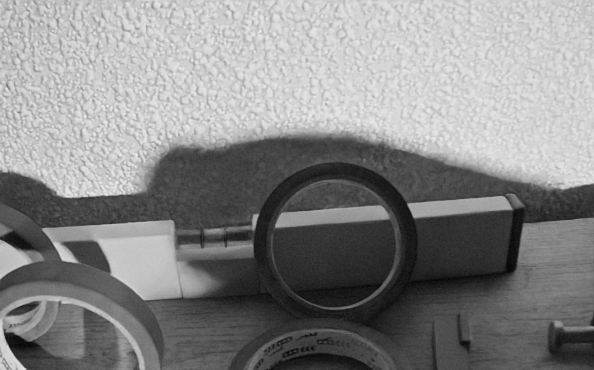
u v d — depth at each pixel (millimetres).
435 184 494
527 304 408
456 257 429
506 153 483
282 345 370
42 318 381
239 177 487
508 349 373
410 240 393
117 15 427
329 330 372
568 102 464
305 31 437
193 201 496
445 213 416
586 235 471
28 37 431
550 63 450
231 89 455
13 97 452
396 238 408
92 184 487
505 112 467
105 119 463
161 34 435
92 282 298
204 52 442
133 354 386
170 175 485
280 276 405
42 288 290
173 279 424
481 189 497
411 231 394
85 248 410
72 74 446
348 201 499
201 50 441
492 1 428
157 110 461
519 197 502
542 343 374
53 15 425
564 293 414
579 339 359
